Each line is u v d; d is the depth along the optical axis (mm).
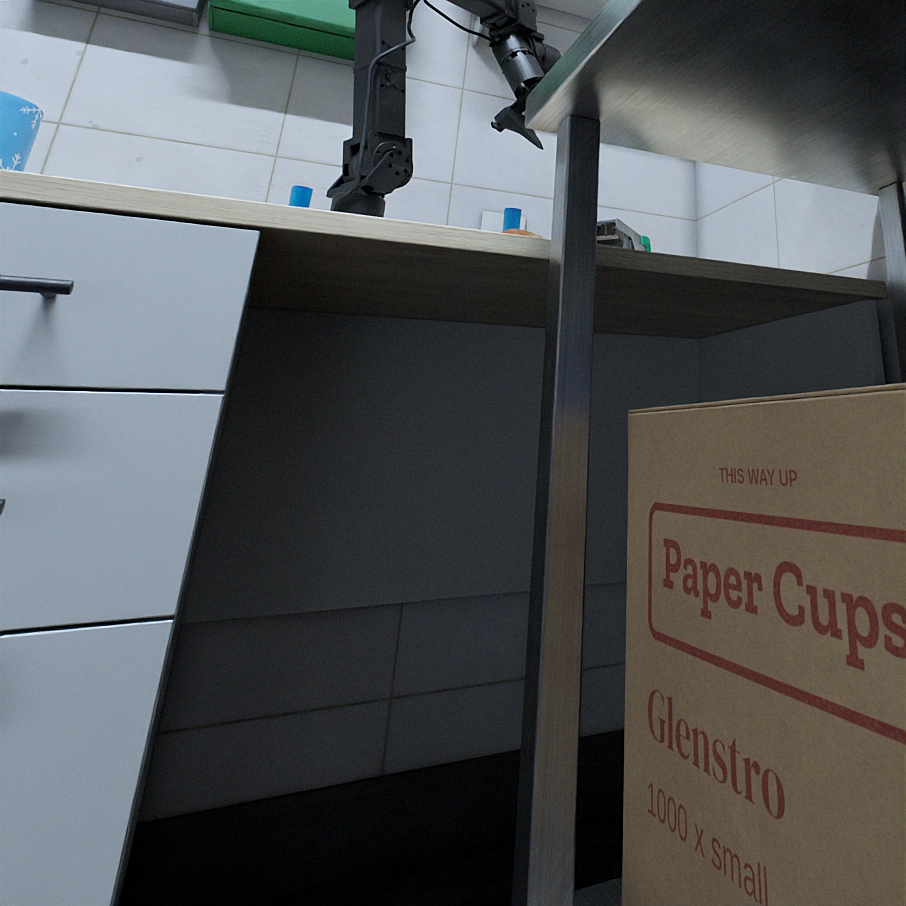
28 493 576
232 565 1004
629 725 593
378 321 1200
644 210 1591
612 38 657
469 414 1217
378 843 1016
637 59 693
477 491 1183
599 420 1318
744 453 534
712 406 579
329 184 1298
